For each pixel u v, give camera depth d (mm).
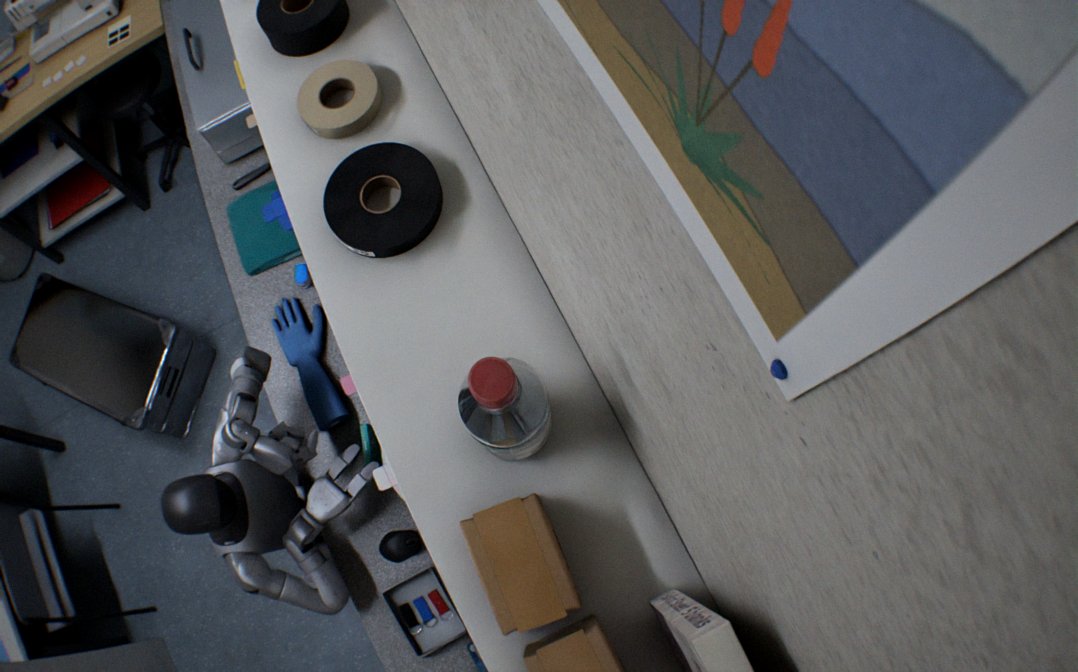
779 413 272
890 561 223
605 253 434
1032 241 104
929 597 202
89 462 2409
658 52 219
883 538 222
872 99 131
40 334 2210
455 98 764
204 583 2275
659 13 204
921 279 143
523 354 733
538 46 355
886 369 178
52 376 2160
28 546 1865
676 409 444
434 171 772
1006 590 153
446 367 730
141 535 2324
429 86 836
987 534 156
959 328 140
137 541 2317
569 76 330
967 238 122
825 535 278
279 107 834
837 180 158
